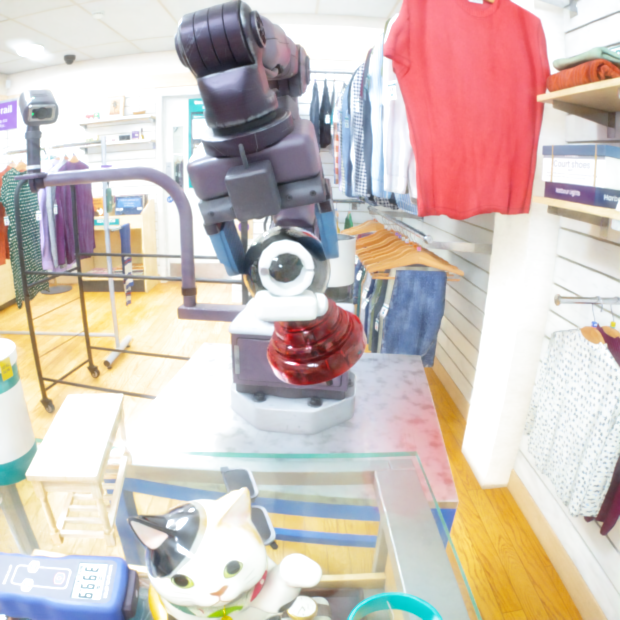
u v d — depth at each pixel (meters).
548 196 1.167
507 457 1.724
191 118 4.673
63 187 2.549
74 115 4.508
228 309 0.860
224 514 0.236
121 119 4.387
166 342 3.363
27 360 2.942
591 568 1.096
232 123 0.298
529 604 1.167
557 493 1.157
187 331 3.599
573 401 1.140
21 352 3.073
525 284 1.505
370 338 2.390
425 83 1.166
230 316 0.859
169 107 4.639
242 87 0.284
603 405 0.988
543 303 1.526
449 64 1.146
